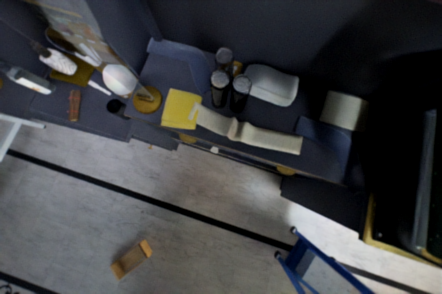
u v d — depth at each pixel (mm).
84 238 1361
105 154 1478
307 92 627
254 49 564
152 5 522
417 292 1318
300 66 572
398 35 383
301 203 984
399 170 549
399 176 546
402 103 591
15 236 1359
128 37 563
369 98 618
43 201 1406
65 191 1422
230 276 1324
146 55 684
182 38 625
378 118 622
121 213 1396
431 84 451
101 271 1322
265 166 1071
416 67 444
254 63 633
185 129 599
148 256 1270
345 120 597
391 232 517
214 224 1388
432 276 1338
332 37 437
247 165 1372
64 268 1323
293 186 1154
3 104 739
